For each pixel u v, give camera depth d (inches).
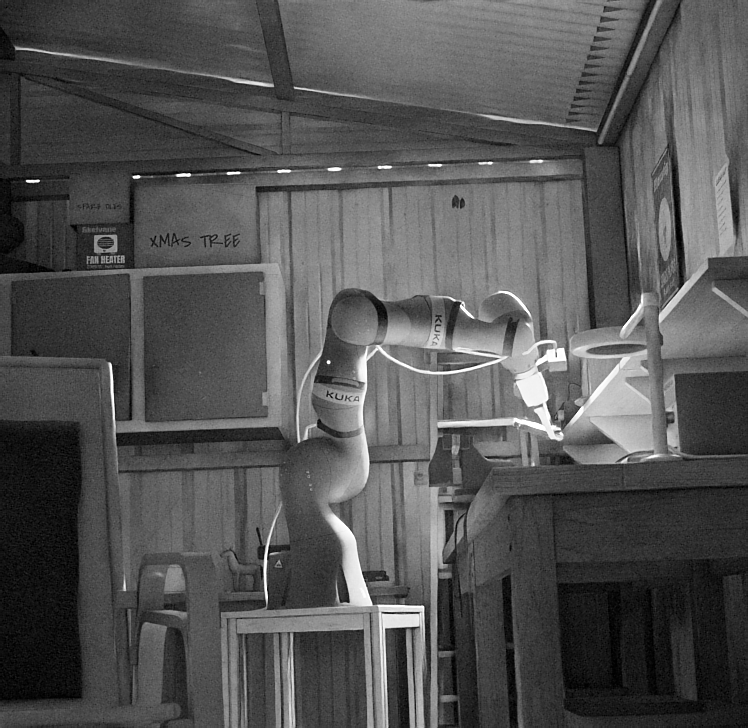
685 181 167.31
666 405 102.25
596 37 184.73
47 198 214.64
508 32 186.90
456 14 184.11
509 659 204.63
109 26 206.32
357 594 145.04
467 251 213.79
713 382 99.07
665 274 175.99
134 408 193.59
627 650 185.49
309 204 215.30
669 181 171.44
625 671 185.07
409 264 213.59
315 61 207.83
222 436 200.76
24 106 218.43
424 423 209.49
